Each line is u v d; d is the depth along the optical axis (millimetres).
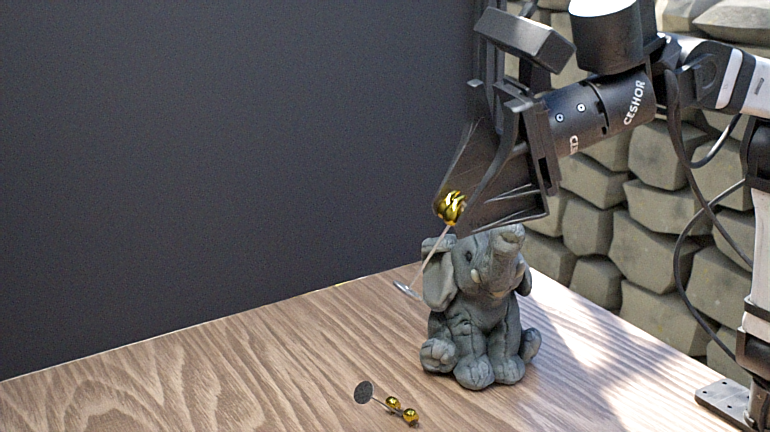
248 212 1387
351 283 1529
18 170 1180
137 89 1233
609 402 1193
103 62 1197
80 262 1265
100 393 1226
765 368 1063
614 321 1396
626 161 2541
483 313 1218
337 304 1459
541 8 2705
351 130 1443
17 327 1245
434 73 1497
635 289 2537
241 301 1430
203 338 1362
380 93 1451
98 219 1260
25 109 1162
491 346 1241
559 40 678
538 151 716
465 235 746
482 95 778
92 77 1195
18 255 1215
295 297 1483
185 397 1215
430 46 1476
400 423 1154
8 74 1137
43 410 1191
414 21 1444
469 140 786
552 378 1248
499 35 737
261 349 1329
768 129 970
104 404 1202
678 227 2366
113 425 1157
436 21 1467
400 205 1545
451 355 1217
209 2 1250
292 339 1356
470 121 786
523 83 752
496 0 1482
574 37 747
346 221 1493
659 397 1203
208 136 1311
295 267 1466
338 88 1406
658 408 1179
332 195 1462
